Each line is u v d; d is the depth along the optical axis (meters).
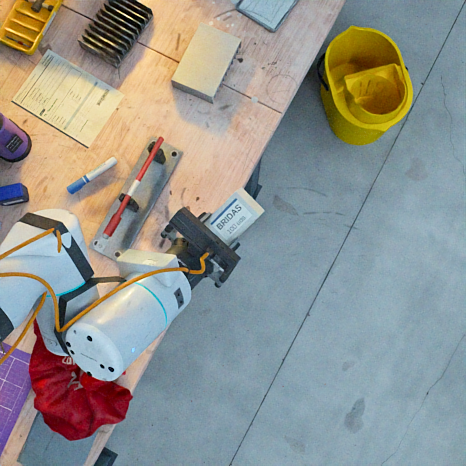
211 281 2.298
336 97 2.136
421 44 2.443
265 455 2.198
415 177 2.357
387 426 2.212
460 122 2.391
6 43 1.470
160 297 0.973
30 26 1.480
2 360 0.931
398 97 2.150
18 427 1.348
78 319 0.931
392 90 2.174
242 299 2.287
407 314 2.275
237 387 2.236
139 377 1.367
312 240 2.320
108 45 1.461
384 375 2.240
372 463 2.192
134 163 1.441
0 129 1.298
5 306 0.846
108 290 1.395
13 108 1.464
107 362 0.900
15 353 1.370
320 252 2.313
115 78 1.475
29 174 1.438
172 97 1.466
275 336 2.265
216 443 2.206
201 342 2.263
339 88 2.140
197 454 2.200
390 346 2.257
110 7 1.461
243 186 1.439
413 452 2.197
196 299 2.288
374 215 2.334
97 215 1.422
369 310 2.278
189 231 1.037
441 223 2.328
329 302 2.283
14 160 1.432
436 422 2.213
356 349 2.256
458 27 2.454
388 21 2.459
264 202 2.344
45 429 1.345
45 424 1.347
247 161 1.441
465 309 2.277
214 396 2.232
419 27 2.455
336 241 2.319
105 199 1.428
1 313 0.841
